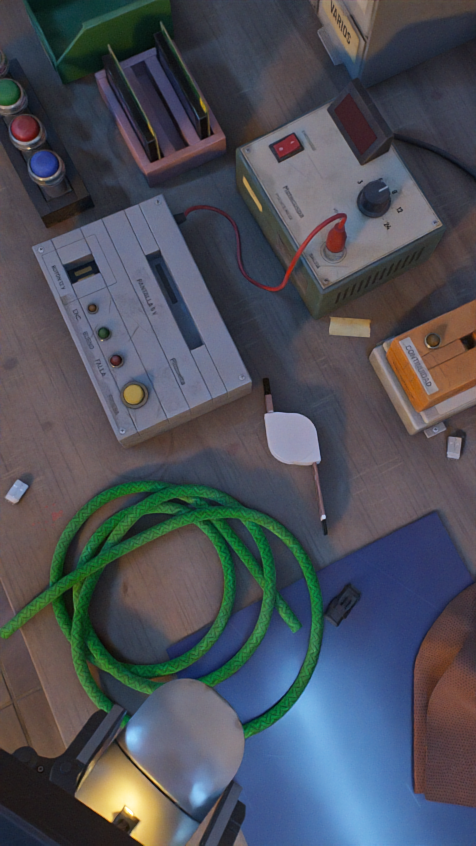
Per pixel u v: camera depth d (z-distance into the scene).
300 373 0.747
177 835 0.393
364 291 0.749
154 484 0.711
